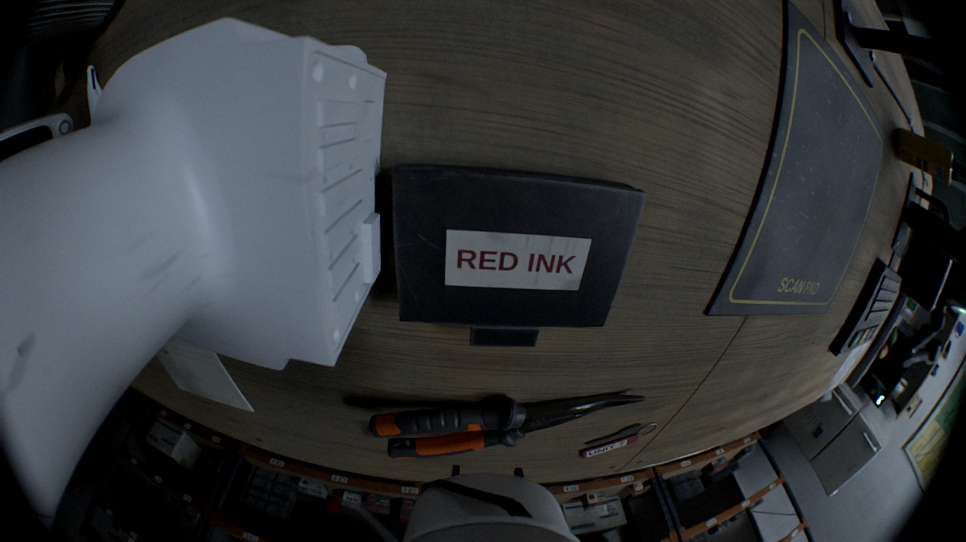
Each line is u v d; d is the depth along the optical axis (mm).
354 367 202
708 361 220
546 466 296
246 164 62
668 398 242
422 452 219
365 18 102
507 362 201
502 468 292
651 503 1436
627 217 132
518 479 117
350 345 191
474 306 153
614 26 105
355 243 111
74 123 84
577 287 149
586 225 133
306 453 286
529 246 137
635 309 183
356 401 223
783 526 826
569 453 281
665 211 150
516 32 109
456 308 154
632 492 1210
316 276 79
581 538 1267
